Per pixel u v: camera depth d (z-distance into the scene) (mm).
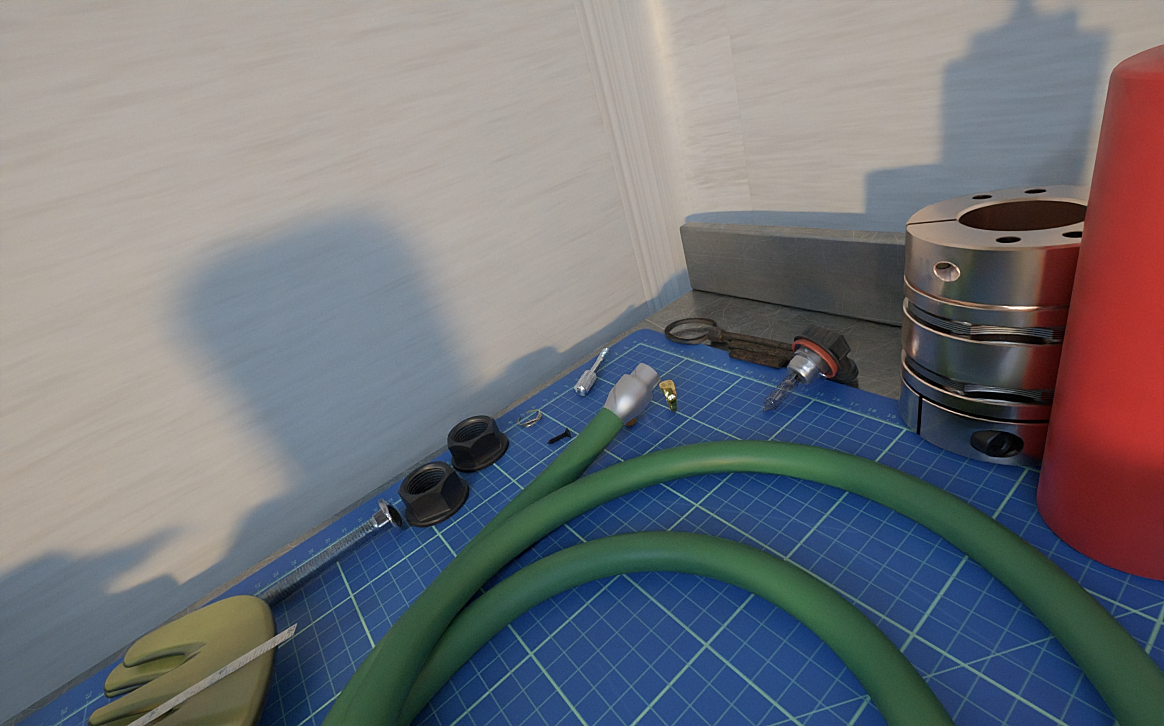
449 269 398
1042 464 202
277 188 322
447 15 355
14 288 266
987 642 175
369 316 372
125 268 289
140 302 296
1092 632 155
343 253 352
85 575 311
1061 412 180
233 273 319
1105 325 153
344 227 349
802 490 249
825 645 187
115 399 300
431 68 357
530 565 234
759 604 207
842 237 347
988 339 211
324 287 350
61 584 305
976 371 217
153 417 312
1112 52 259
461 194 390
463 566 227
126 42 269
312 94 321
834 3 341
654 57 437
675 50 433
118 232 284
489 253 415
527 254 435
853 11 335
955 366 223
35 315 273
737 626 202
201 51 287
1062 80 277
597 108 441
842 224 412
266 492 359
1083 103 275
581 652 210
